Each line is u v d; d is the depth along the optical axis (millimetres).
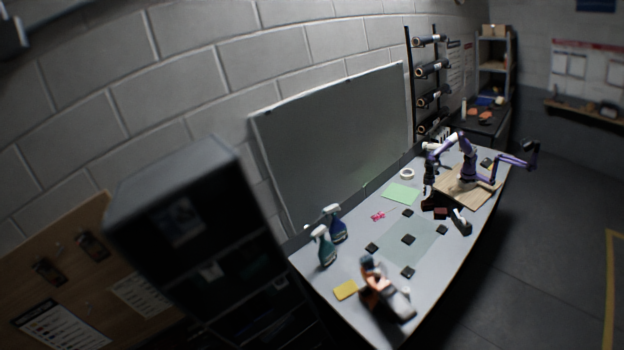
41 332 404
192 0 600
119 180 619
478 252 1716
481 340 1072
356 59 1121
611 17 1022
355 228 1297
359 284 972
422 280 897
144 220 655
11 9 235
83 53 438
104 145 562
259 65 831
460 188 1315
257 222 665
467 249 951
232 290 713
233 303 663
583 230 1320
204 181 812
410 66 1408
